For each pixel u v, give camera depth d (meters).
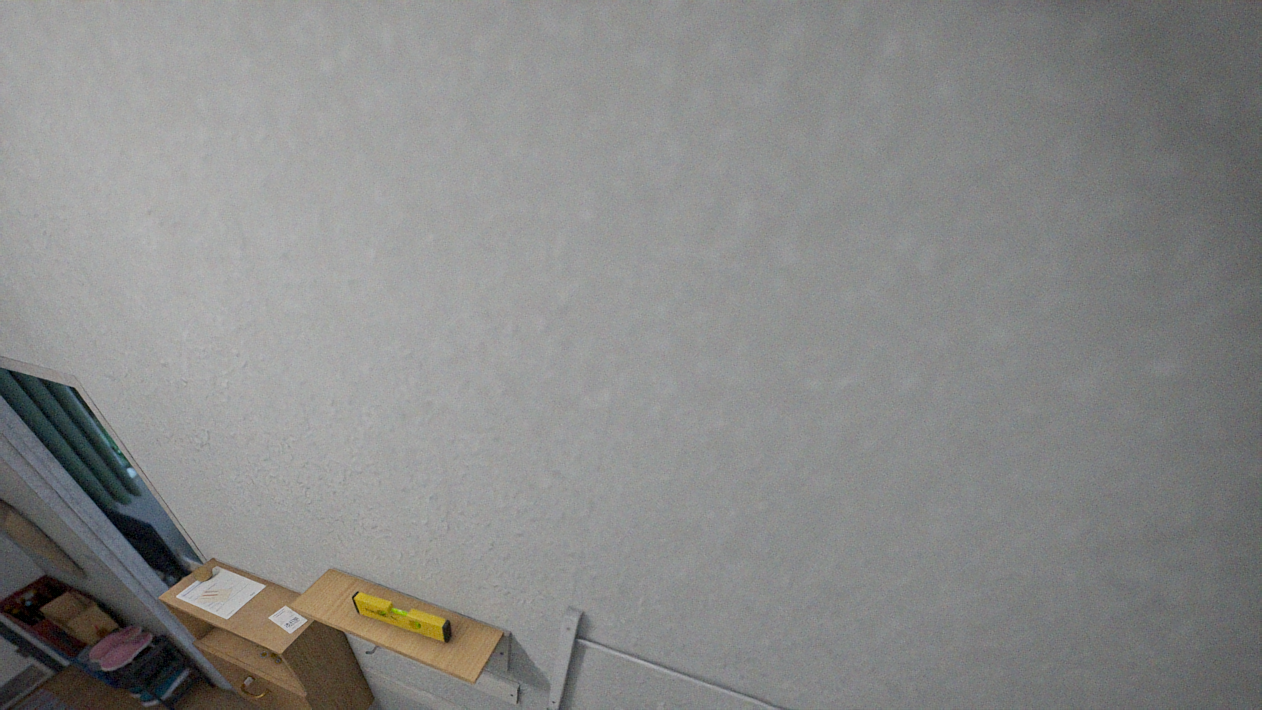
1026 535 0.423
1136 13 0.238
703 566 0.606
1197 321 0.298
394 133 0.413
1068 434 0.362
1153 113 0.255
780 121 0.313
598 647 0.805
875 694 0.634
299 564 1.126
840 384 0.403
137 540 2.518
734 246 0.369
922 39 0.269
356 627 0.910
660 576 0.650
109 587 2.204
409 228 0.465
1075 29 0.247
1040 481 0.391
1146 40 0.241
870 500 0.459
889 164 0.306
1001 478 0.401
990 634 0.504
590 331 0.460
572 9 0.318
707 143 0.335
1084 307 0.314
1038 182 0.286
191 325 0.699
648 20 0.307
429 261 0.480
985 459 0.396
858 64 0.284
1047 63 0.258
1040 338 0.332
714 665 0.734
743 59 0.302
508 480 0.645
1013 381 0.354
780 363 0.411
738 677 0.730
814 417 0.429
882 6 0.267
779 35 0.289
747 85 0.308
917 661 0.568
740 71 0.306
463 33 0.349
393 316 0.542
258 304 0.616
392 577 0.976
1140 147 0.263
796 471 0.470
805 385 0.414
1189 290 0.291
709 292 0.397
